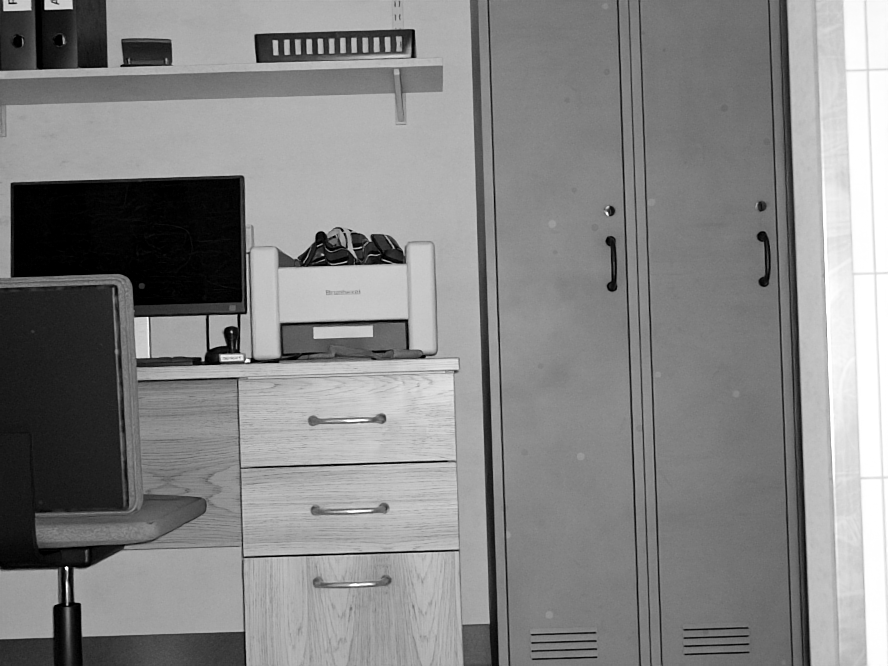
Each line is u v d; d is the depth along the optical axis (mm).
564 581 2659
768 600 2659
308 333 2752
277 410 2544
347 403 2545
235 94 3116
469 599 3161
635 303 2669
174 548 3162
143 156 3177
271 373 2526
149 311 2977
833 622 1328
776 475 2664
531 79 2676
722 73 2677
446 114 3180
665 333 2668
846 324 1319
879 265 1323
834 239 1320
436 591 2539
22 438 2363
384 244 2847
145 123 3179
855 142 1325
